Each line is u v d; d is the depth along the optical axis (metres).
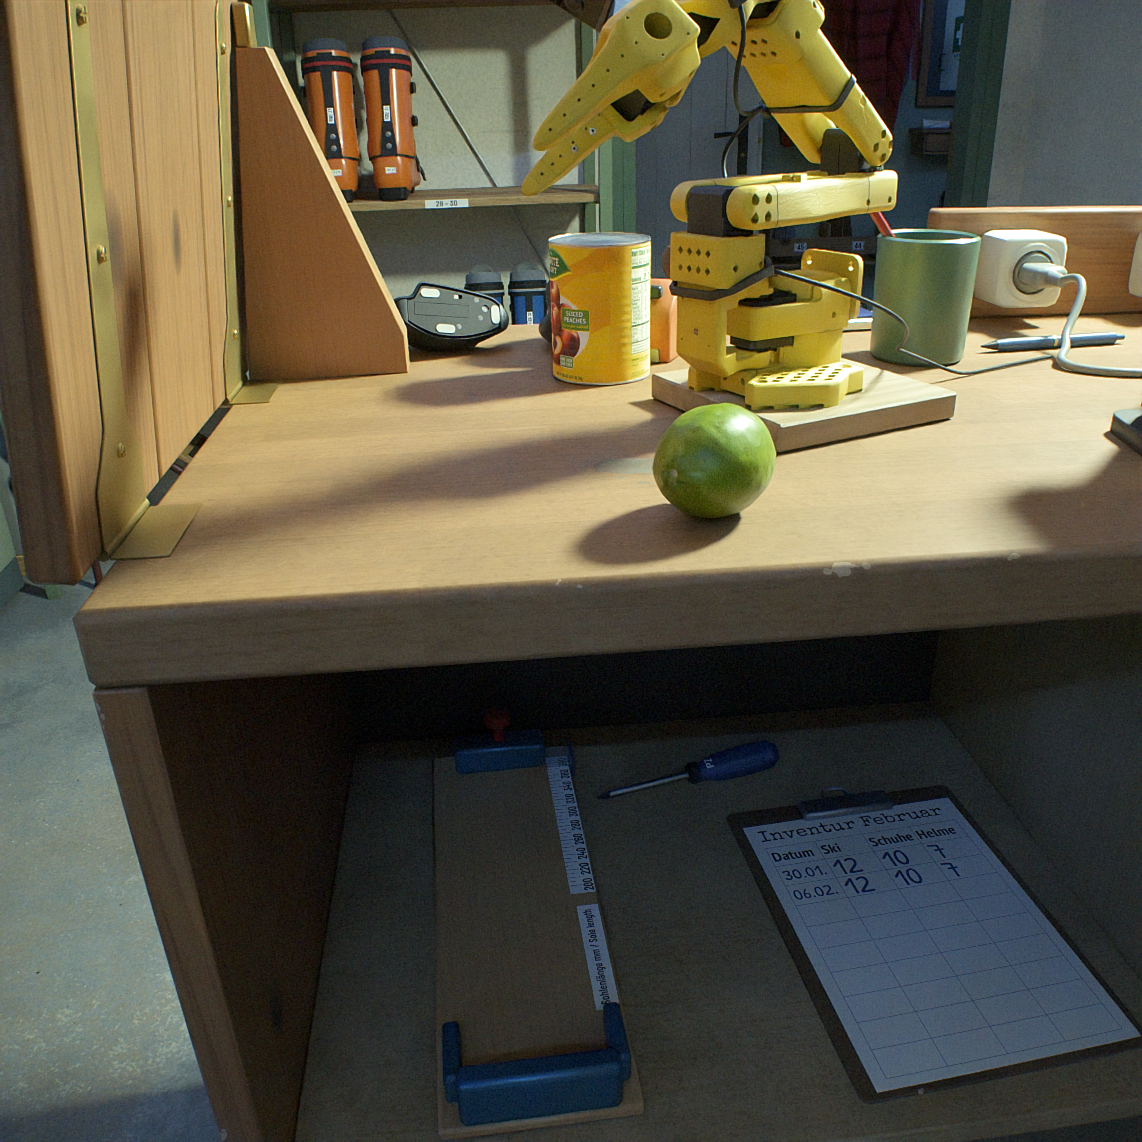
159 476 0.574
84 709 2.127
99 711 0.454
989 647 0.985
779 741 1.070
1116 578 0.473
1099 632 0.798
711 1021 0.745
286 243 0.752
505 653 0.459
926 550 0.468
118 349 0.486
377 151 2.275
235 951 0.565
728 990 0.771
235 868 0.579
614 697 1.095
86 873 1.661
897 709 1.119
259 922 0.624
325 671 0.456
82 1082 1.291
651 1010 0.756
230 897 0.564
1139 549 0.469
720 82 3.657
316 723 0.867
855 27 3.583
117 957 1.491
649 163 3.774
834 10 3.561
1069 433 0.624
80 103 0.420
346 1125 0.673
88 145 0.432
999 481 0.549
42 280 0.395
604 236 0.754
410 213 2.643
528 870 0.881
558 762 1.025
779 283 0.629
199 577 0.461
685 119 3.710
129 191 0.495
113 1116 1.245
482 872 0.880
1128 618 0.759
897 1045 0.714
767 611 0.462
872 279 4.157
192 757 0.514
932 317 0.761
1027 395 0.704
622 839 0.935
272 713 0.703
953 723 1.075
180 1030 1.368
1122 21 2.258
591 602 0.452
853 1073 0.696
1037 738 0.904
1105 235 0.924
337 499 0.548
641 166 3.778
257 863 0.631
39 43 0.378
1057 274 0.844
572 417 0.678
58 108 0.400
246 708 0.631
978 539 0.478
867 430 0.622
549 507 0.529
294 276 0.763
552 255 0.732
